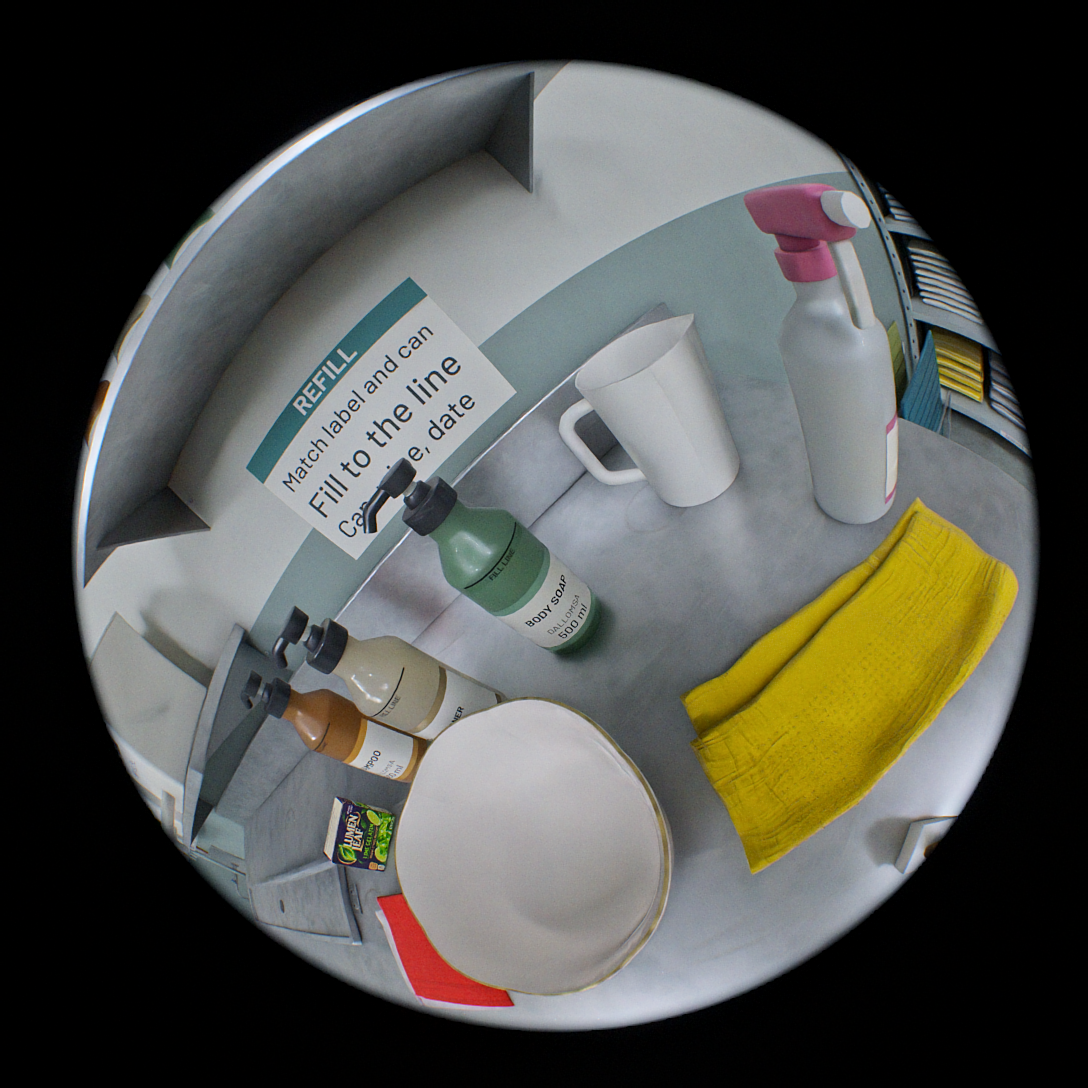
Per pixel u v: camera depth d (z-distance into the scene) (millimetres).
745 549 271
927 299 520
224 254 99
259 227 109
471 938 119
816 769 136
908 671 125
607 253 364
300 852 351
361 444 372
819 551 224
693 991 65
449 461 429
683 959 94
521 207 299
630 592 323
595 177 296
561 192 299
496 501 459
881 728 122
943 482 160
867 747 120
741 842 142
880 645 148
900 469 198
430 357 358
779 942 70
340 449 364
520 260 338
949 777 67
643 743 228
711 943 96
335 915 221
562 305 384
